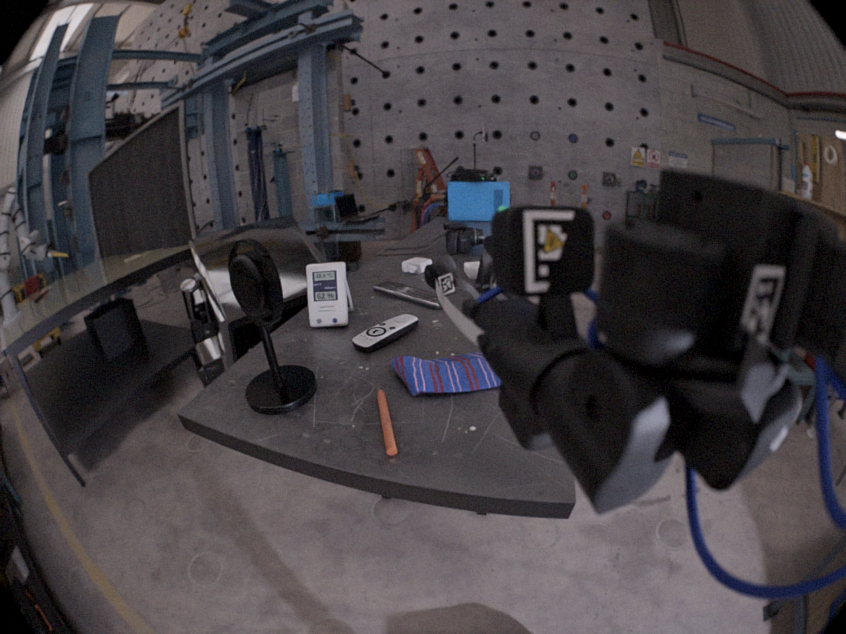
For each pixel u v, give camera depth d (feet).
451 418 1.395
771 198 0.202
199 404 1.462
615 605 2.108
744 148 4.442
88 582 1.557
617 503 0.383
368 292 2.796
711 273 0.245
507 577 2.629
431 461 1.183
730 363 0.278
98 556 2.002
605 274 0.327
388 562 2.852
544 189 13.458
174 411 4.884
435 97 12.783
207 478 3.666
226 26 12.389
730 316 0.276
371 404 1.495
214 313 3.488
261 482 3.727
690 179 0.290
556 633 1.996
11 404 3.886
